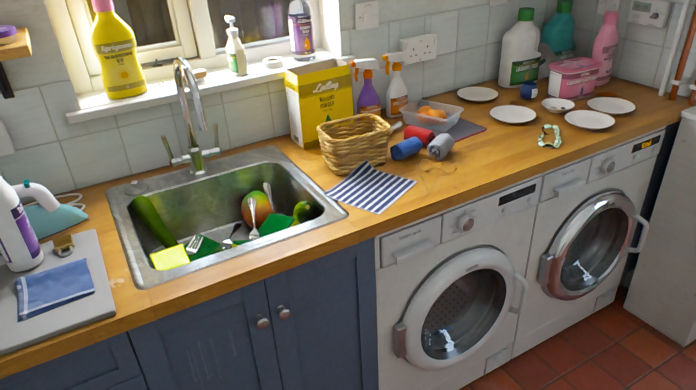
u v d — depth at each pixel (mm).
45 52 1275
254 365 1280
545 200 1616
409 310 1474
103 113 1376
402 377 1640
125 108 1399
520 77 1974
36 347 942
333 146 1392
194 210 1497
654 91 1898
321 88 1546
